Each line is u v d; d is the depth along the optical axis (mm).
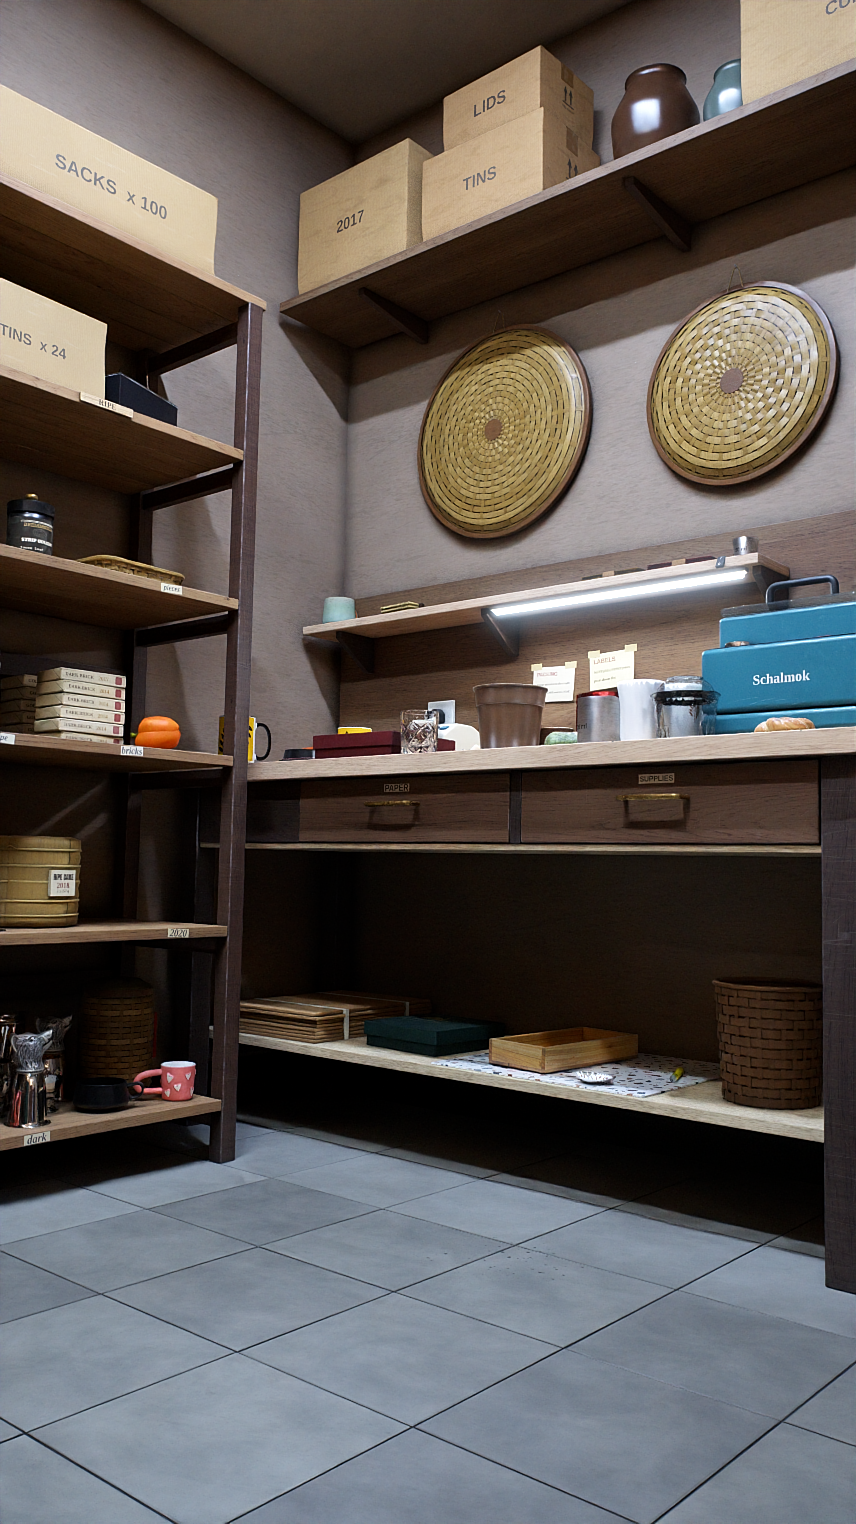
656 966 2683
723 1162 2542
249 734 2823
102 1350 1527
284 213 3314
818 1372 1504
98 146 2386
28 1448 1271
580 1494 1199
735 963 2560
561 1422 1354
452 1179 2394
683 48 2826
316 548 3356
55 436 2480
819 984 2153
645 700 2136
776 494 2583
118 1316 1642
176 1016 2868
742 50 2404
